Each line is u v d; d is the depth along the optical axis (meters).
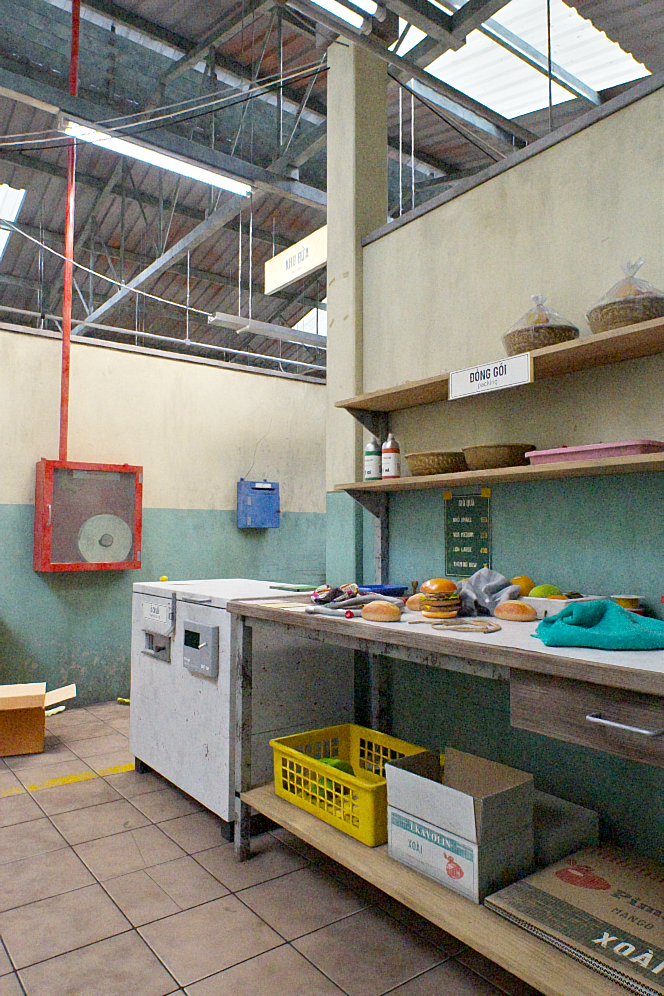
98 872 2.120
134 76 6.968
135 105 7.017
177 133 7.306
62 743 3.438
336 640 1.838
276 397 5.199
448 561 2.404
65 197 8.126
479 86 6.122
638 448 1.643
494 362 1.970
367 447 2.562
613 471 1.822
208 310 10.995
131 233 8.921
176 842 2.328
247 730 2.224
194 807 2.627
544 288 2.130
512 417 2.209
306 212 9.024
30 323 10.557
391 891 1.609
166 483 4.621
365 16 2.015
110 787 2.833
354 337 2.829
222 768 2.346
